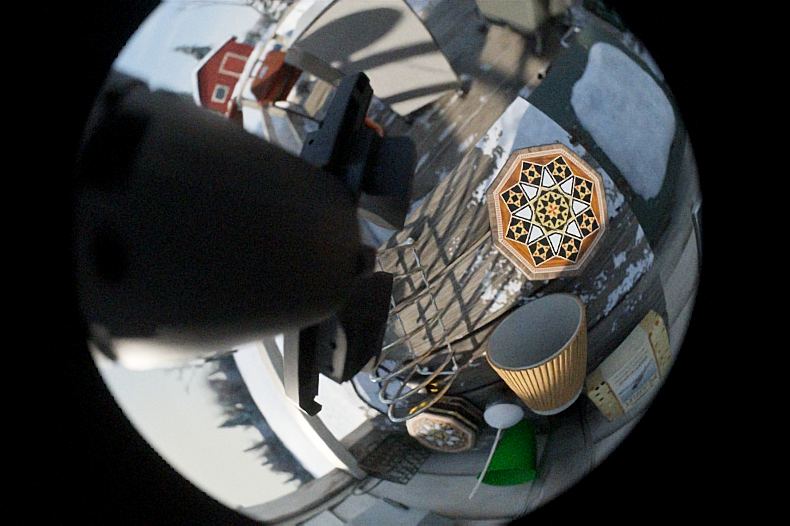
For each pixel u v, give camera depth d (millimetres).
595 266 115
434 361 233
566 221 109
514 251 139
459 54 854
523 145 165
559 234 113
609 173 183
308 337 70
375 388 306
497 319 192
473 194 206
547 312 143
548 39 444
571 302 110
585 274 123
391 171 76
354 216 51
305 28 365
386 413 287
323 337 64
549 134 143
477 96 837
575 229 104
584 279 123
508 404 121
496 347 149
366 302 89
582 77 167
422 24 428
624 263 88
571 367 69
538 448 81
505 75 709
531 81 623
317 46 474
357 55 566
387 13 376
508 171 140
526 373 84
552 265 117
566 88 210
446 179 227
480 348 195
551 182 116
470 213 209
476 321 201
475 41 764
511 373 96
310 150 80
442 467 159
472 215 208
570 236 107
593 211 92
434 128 1022
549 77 229
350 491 125
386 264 285
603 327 96
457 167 217
